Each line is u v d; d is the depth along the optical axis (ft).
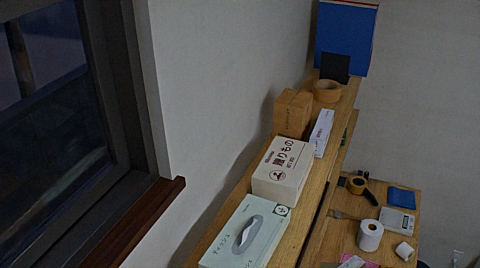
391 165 6.667
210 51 2.579
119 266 1.964
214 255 2.459
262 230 2.639
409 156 6.413
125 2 1.801
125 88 2.070
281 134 3.825
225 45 2.783
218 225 2.904
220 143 3.108
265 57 3.707
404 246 5.233
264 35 3.540
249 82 3.435
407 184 6.723
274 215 2.761
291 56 4.639
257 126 3.946
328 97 4.474
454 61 5.252
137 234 2.077
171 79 2.194
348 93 4.732
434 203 6.673
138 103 2.104
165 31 2.022
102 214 2.075
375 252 5.439
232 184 3.607
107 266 1.877
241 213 2.786
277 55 4.073
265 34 3.561
